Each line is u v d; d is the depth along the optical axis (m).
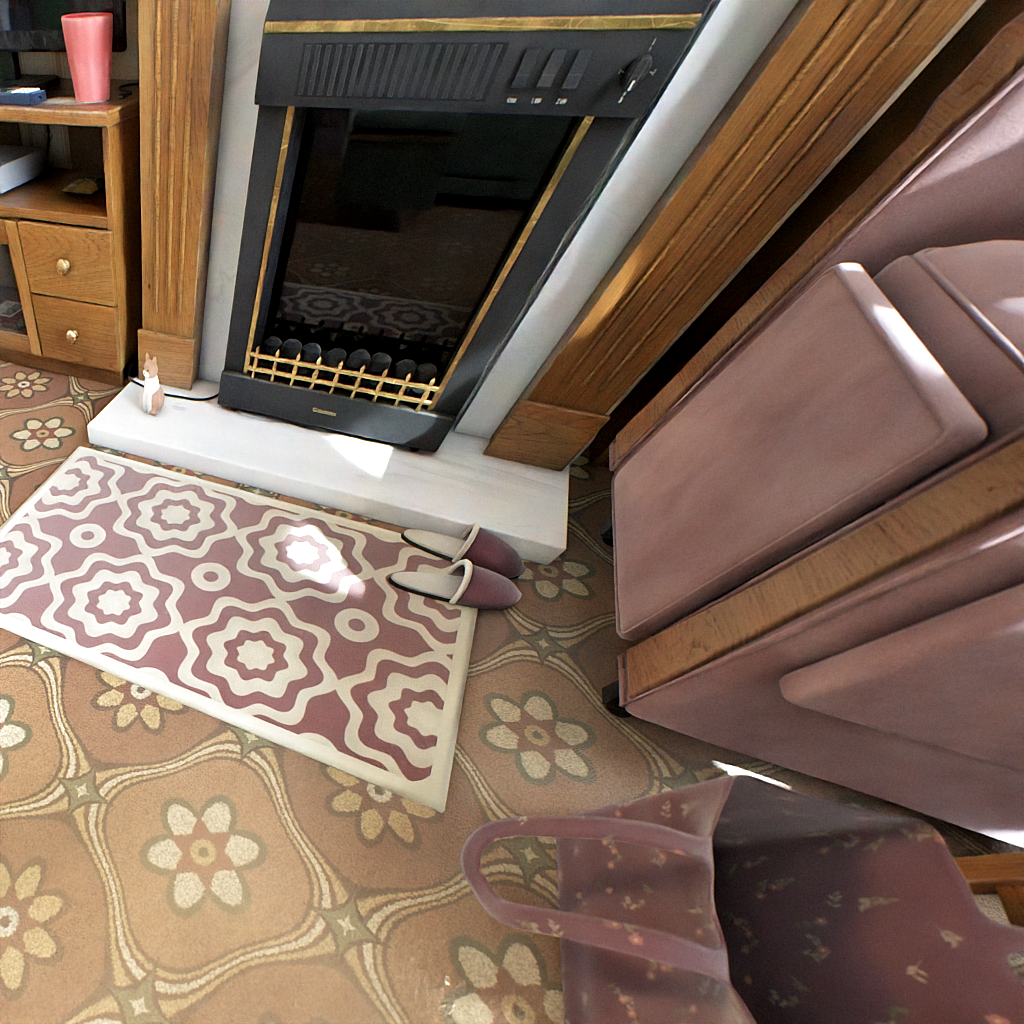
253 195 0.824
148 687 0.779
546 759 0.696
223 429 1.113
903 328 0.465
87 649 0.826
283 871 0.625
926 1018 0.377
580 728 0.721
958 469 0.370
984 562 0.342
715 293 0.771
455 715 0.731
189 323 1.091
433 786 0.672
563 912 0.454
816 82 0.554
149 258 1.022
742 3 0.566
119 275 1.089
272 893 0.611
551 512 0.915
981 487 0.347
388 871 0.621
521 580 0.889
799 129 0.582
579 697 0.750
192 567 0.926
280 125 0.743
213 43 0.740
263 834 0.652
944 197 0.518
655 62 0.550
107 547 0.966
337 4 0.622
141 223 0.977
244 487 1.070
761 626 0.462
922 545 0.367
